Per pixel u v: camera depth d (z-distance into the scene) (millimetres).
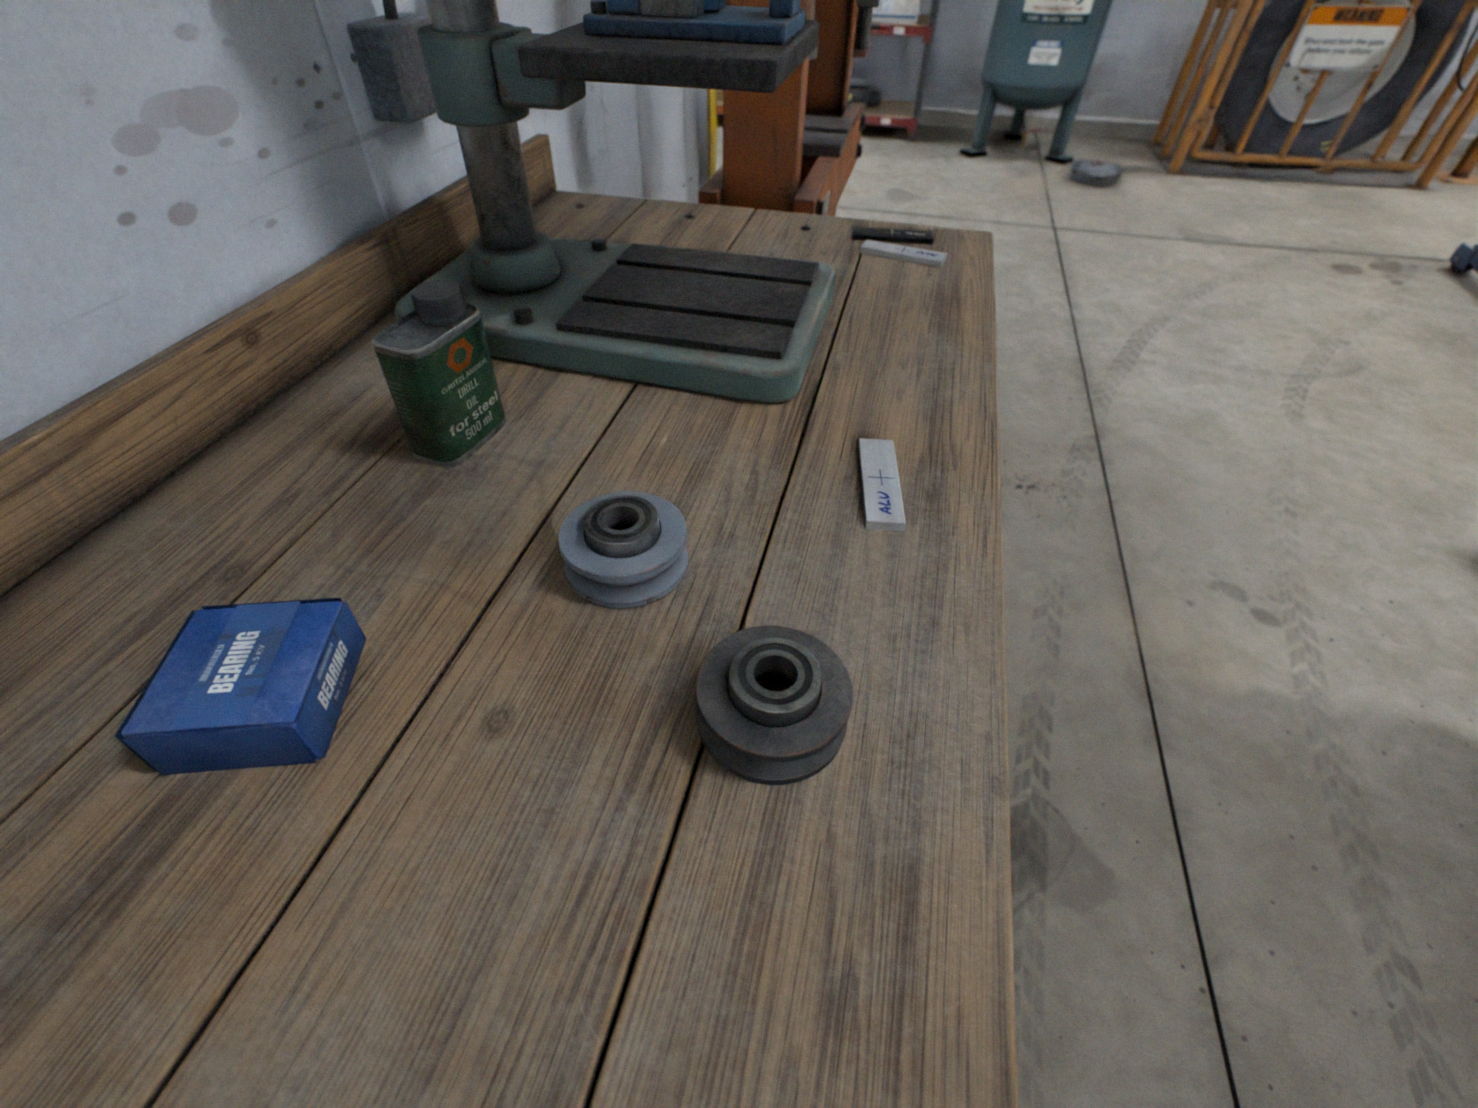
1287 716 1469
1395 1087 1027
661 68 532
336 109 756
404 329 552
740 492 576
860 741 412
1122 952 1146
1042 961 1135
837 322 797
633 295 743
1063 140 4228
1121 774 1372
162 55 582
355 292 750
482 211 725
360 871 357
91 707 426
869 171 4149
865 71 4833
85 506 530
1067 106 4128
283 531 541
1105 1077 1028
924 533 541
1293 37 3633
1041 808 1321
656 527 482
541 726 418
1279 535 1872
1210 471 2071
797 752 371
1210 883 1225
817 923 340
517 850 365
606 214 1044
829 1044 305
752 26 545
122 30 552
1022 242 3357
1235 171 4147
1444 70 3747
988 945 333
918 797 387
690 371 666
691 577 507
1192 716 1467
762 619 479
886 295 845
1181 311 2832
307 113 722
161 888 351
